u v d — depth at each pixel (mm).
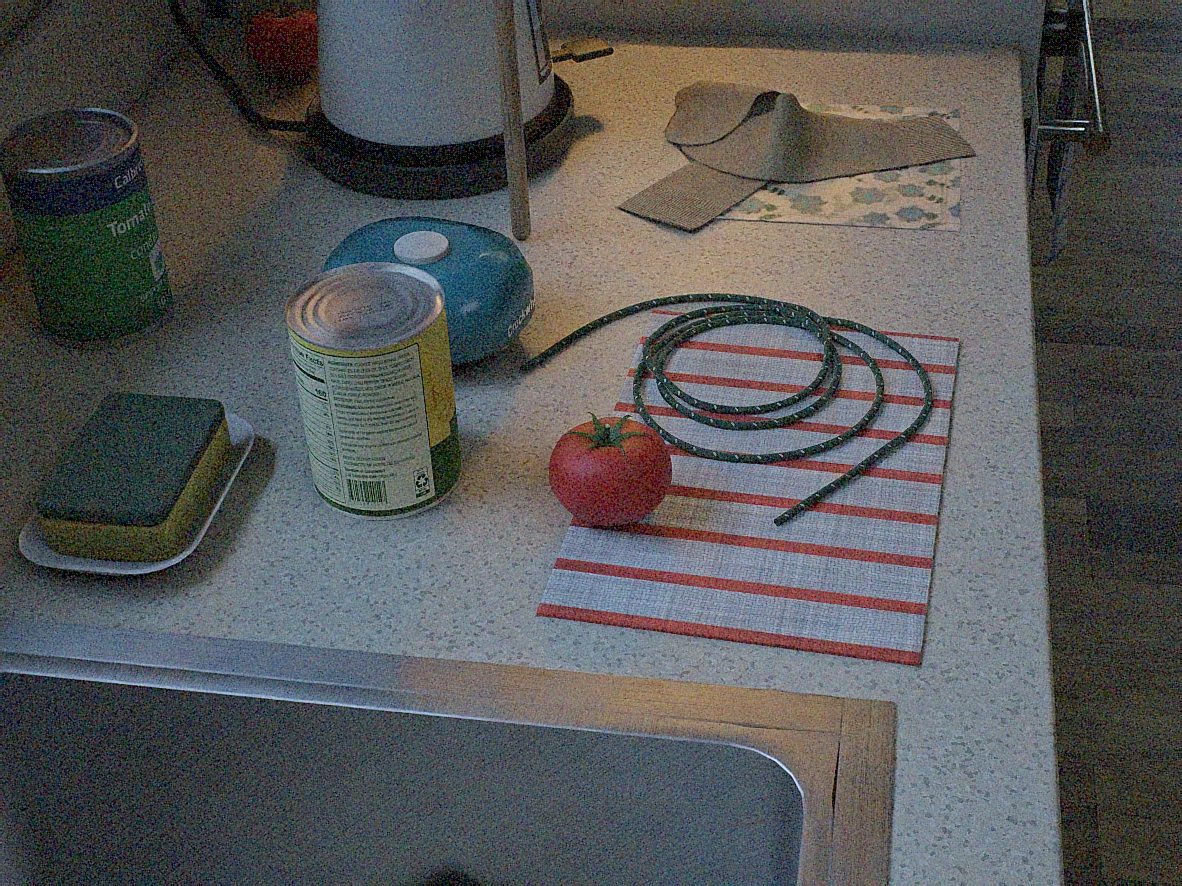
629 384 937
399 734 756
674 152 1154
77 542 827
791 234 1062
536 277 1033
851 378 933
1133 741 1873
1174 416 2337
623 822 761
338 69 1103
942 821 690
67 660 782
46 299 977
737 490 860
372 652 778
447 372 838
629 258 1047
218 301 1026
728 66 1257
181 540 836
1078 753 1863
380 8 1060
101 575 831
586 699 749
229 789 794
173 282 1046
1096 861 1746
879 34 1287
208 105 1240
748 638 775
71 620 806
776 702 743
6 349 994
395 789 775
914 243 1047
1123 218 2762
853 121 1148
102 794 811
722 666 765
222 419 877
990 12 1263
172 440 855
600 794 754
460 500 866
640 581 809
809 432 896
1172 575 2083
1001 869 670
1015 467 869
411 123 1095
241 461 874
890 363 943
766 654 770
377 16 1064
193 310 1019
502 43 989
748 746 724
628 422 836
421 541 842
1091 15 1540
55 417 937
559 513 855
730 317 978
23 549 825
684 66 1260
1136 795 1813
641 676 762
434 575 821
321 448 842
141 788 804
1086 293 2590
